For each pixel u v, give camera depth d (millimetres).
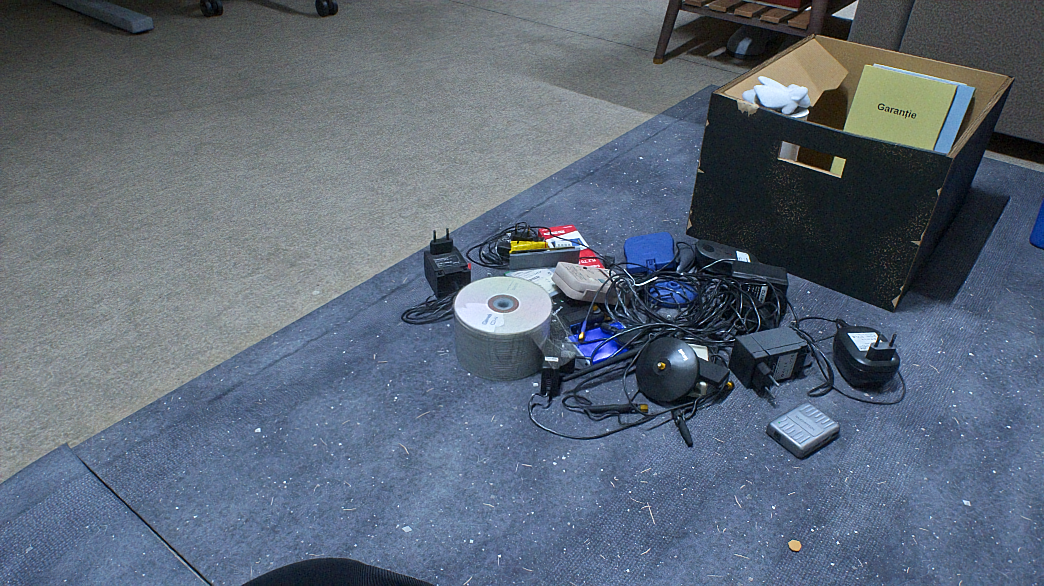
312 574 552
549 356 906
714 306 1077
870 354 914
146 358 954
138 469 801
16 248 1149
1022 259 1210
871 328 970
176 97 1659
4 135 1472
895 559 741
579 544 743
